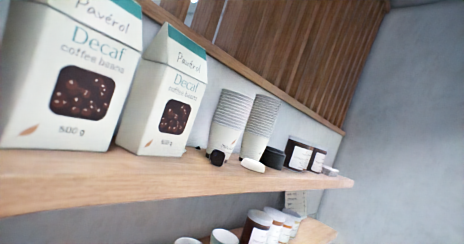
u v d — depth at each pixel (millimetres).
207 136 752
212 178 462
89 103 344
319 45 1262
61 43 301
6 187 244
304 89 1264
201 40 624
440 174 1542
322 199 1863
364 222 1695
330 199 1832
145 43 532
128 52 367
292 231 1116
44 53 293
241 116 602
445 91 1598
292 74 1098
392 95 1731
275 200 1258
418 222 1558
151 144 442
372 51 1853
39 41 289
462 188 1497
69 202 284
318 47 1263
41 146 317
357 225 1714
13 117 292
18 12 310
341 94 1669
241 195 996
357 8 1507
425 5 1746
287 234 1030
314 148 1105
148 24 526
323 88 1424
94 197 303
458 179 1508
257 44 856
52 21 291
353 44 1583
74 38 310
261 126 711
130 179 332
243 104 594
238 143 885
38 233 488
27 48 294
